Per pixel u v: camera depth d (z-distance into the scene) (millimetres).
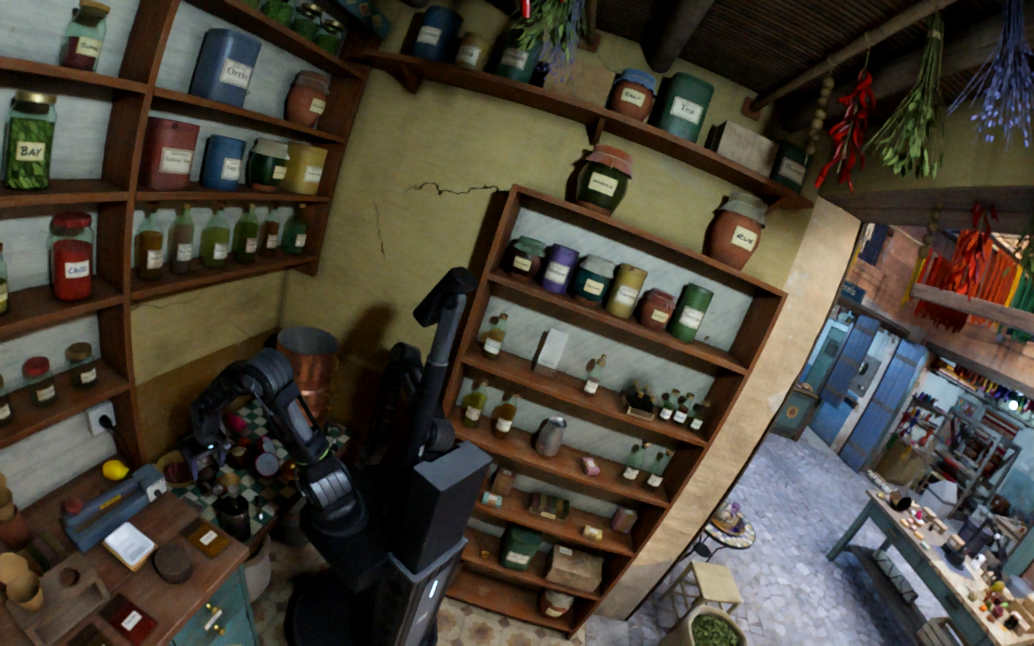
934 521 2084
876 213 1026
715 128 1134
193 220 941
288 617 1228
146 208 759
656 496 1355
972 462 4097
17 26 258
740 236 1094
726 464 1482
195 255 994
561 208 1317
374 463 1252
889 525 2173
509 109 1269
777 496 3573
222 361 1274
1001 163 443
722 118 1181
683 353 1378
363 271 1473
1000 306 1607
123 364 703
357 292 1496
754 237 1091
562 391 1289
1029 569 1721
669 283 1328
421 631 1070
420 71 1174
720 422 1225
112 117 554
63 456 609
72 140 486
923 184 681
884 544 2550
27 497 482
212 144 835
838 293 1259
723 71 1106
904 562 2695
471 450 925
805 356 1330
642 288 1345
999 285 2636
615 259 1334
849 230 1202
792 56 830
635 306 1362
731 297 1309
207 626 671
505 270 1349
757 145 1031
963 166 551
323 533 834
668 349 1382
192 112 786
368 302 1500
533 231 1347
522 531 1536
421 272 1443
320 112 1140
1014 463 3492
